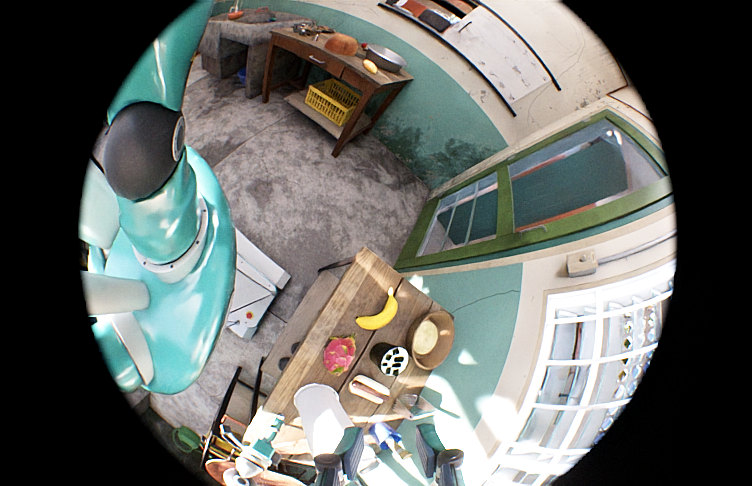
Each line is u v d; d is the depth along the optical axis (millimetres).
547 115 658
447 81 938
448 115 1185
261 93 1143
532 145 818
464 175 1487
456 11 878
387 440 294
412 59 890
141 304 69
